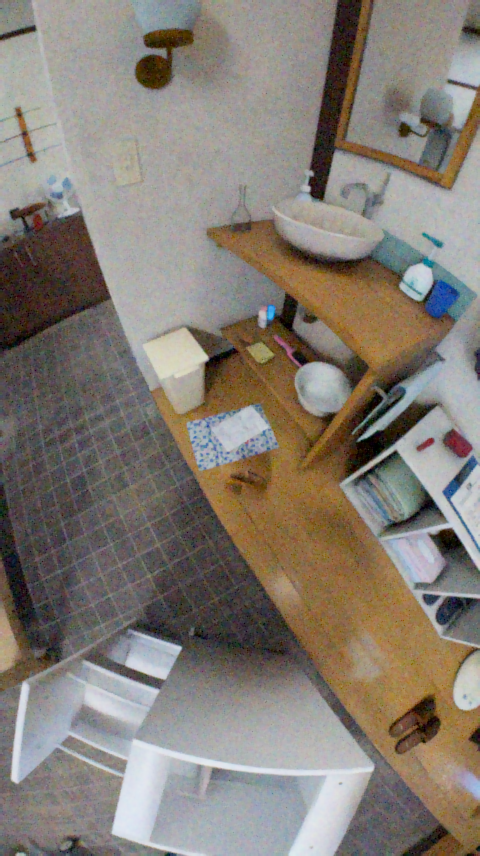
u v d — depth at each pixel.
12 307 1.480
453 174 0.311
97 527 1.168
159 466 1.335
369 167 0.478
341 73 0.288
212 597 1.053
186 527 1.198
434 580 0.763
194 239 0.712
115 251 0.611
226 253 0.820
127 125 0.331
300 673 0.670
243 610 1.031
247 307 1.118
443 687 0.616
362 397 0.566
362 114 0.358
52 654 0.821
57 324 1.877
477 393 0.585
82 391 1.546
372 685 0.663
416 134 0.306
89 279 1.730
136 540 1.154
